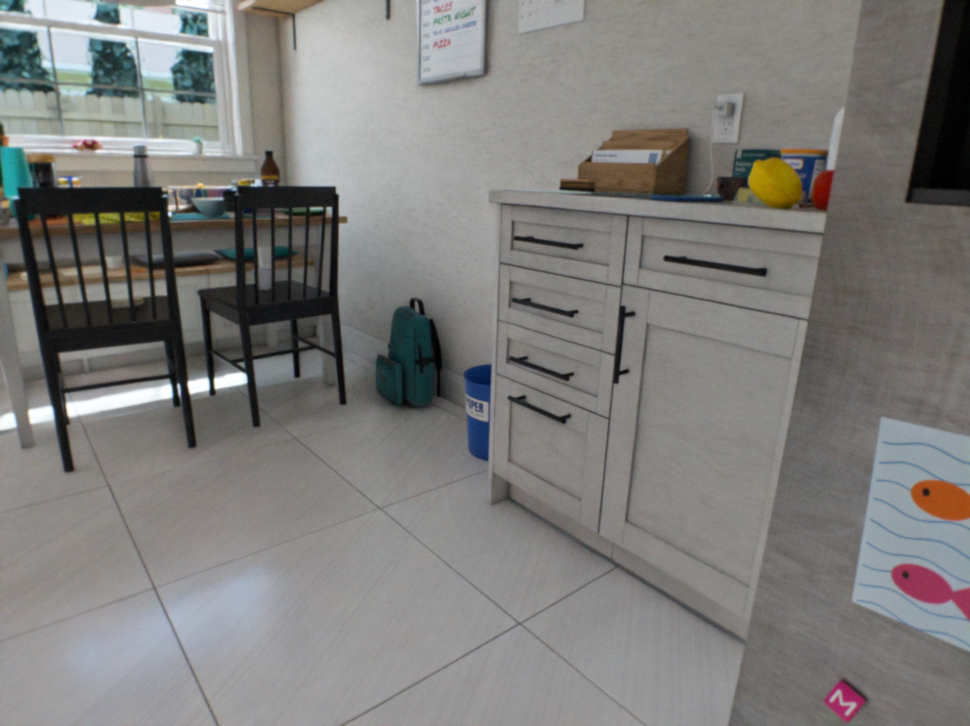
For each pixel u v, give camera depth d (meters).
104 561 1.484
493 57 2.076
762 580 0.742
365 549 1.576
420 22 2.333
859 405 0.623
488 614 1.357
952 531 0.574
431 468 2.020
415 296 2.705
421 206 2.554
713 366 1.172
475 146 2.226
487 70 2.110
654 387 1.287
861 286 0.603
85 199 1.730
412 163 2.553
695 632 1.317
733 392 1.148
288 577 1.456
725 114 1.448
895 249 0.574
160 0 2.349
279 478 1.922
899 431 0.597
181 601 1.359
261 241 2.395
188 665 1.183
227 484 1.873
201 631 1.273
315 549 1.568
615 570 1.522
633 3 1.627
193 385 2.702
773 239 1.033
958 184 0.643
